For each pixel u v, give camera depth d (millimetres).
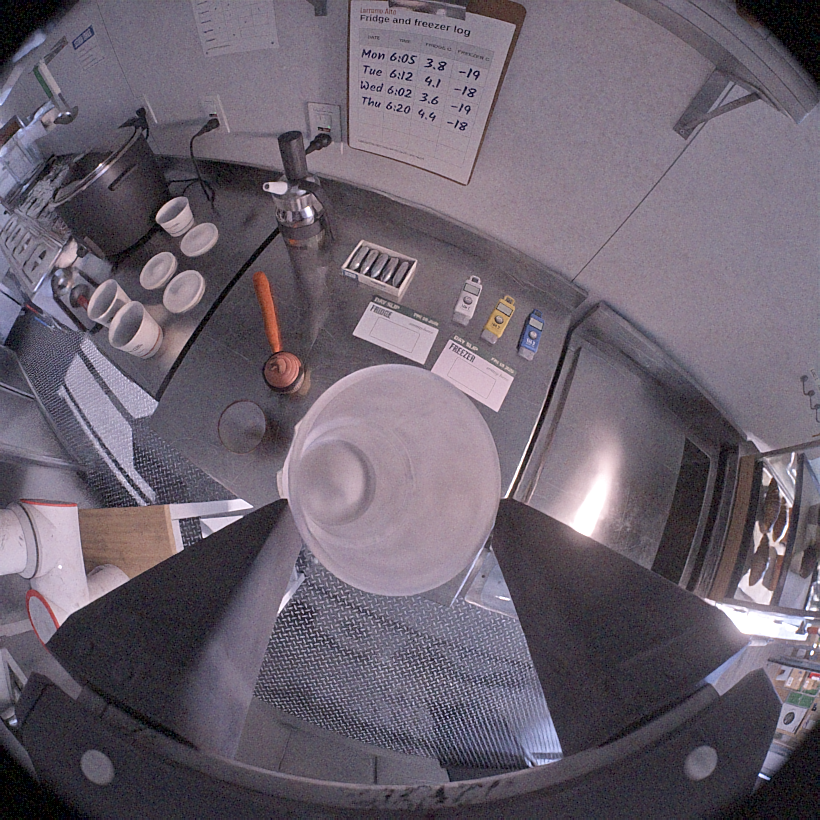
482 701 1095
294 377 448
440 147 375
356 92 321
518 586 80
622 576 57
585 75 186
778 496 379
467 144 351
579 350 578
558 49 170
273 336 489
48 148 555
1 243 492
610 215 356
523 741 1010
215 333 500
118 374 1339
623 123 217
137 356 483
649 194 283
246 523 85
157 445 1280
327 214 409
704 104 116
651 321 478
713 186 200
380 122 366
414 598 1226
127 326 465
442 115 320
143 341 451
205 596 53
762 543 369
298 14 195
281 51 269
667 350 506
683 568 498
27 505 215
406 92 301
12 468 615
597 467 520
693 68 87
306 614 1169
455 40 201
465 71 241
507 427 500
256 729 760
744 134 106
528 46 183
